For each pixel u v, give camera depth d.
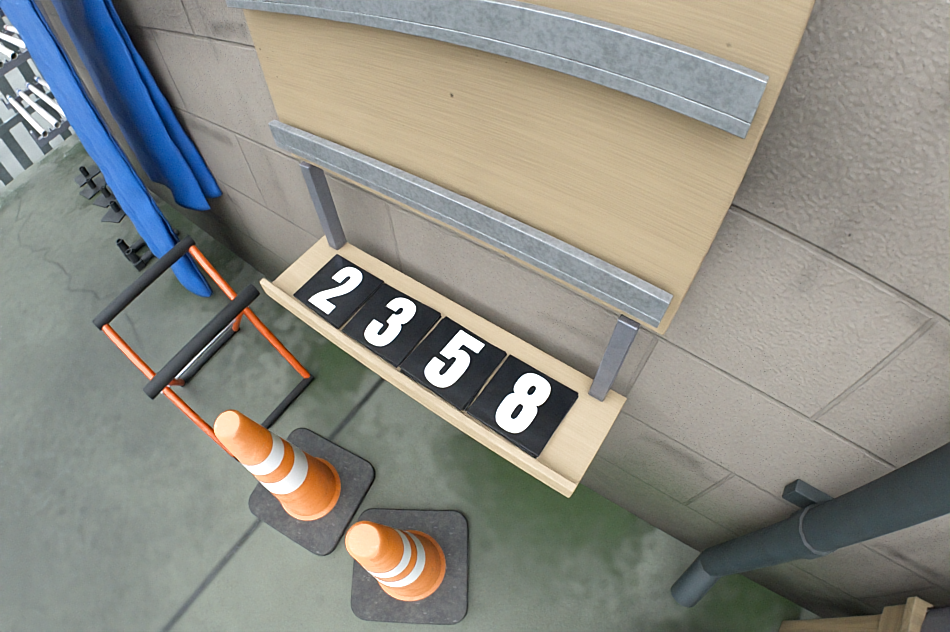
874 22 0.208
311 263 0.808
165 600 0.928
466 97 0.408
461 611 0.919
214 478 1.127
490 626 0.915
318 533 1.027
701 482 0.744
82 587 0.924
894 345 0.345
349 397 1.266
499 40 0.317
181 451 1.170
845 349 0.388
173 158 1.043
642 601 0.924
